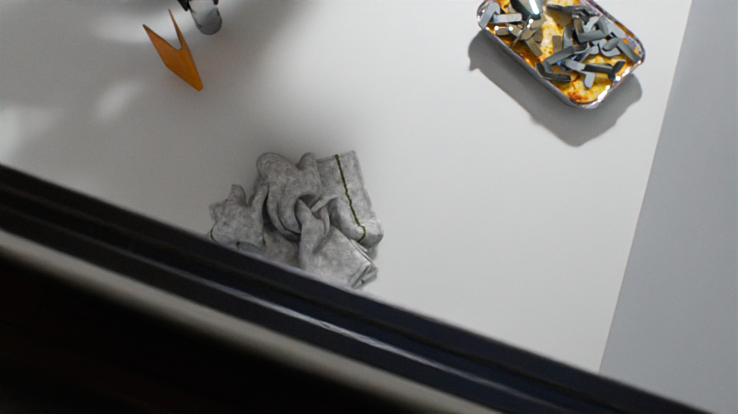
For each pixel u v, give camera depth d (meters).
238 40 1.053
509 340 0.924
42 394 0.675
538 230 0.968
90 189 0.983
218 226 0.911
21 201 0.332
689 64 0.973
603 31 1.004
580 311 0.935
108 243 0.326
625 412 0.305
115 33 1.056
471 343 0.306
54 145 1.002
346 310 0.311
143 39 1.053
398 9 1.069
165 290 0.314
